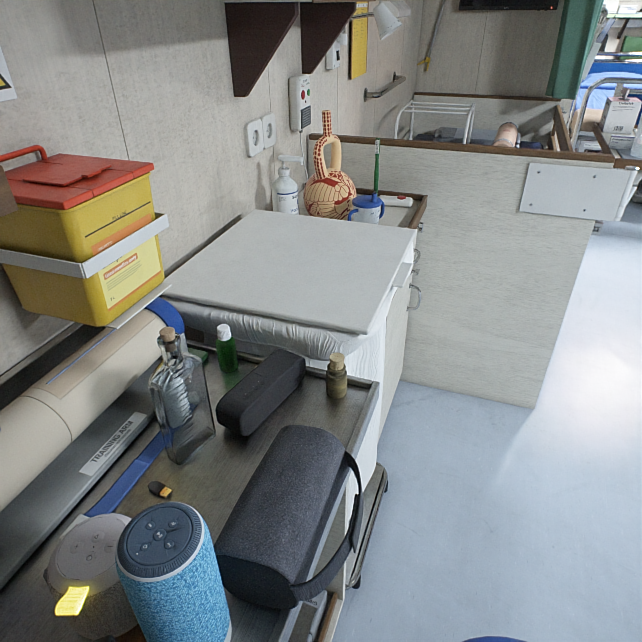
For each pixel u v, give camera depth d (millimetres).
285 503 512
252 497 526
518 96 3065
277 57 1319
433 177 1541
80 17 711
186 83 970
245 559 465
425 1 3034
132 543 381
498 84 3137
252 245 1060
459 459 1679
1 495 543
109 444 686
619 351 2183
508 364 1810
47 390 622
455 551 1400
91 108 759
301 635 1072
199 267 975
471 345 1821
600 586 1313
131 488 641
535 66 3019
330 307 844
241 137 1213
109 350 700
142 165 654
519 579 1331
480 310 1732
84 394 646
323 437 589
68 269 586
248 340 890
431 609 1268
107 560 455
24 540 564
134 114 849
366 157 1579
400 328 1659
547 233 1513
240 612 510
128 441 695
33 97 663
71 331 773
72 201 548
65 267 585
